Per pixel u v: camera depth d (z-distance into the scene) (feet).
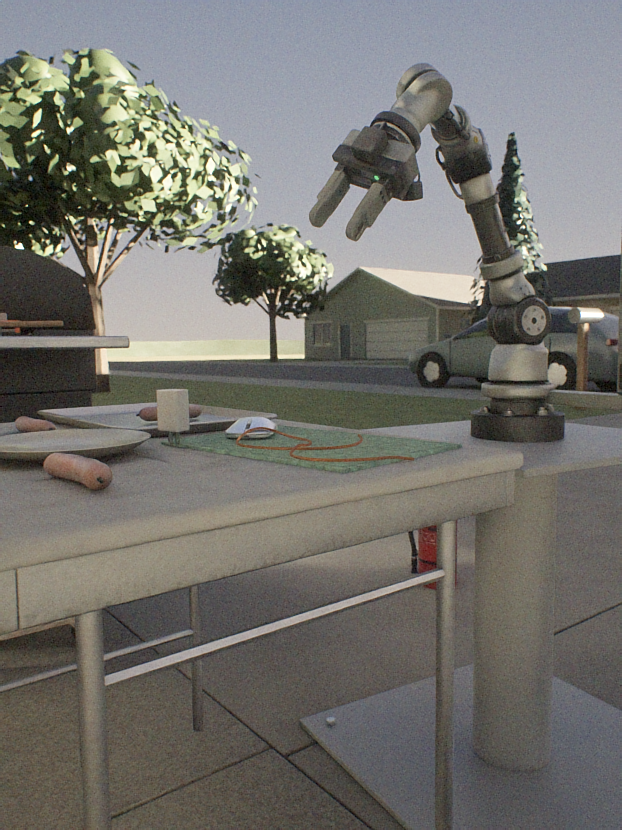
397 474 2.239
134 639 6.233
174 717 4.907
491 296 4.123
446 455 2.571
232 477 2.184
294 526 2.015
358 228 2.729
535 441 3.950
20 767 4.340
